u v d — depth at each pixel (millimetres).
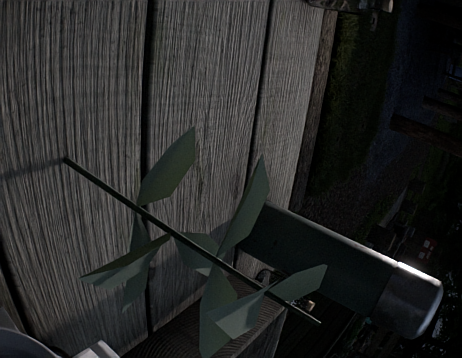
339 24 1369
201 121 330
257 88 380
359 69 1698
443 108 5938
